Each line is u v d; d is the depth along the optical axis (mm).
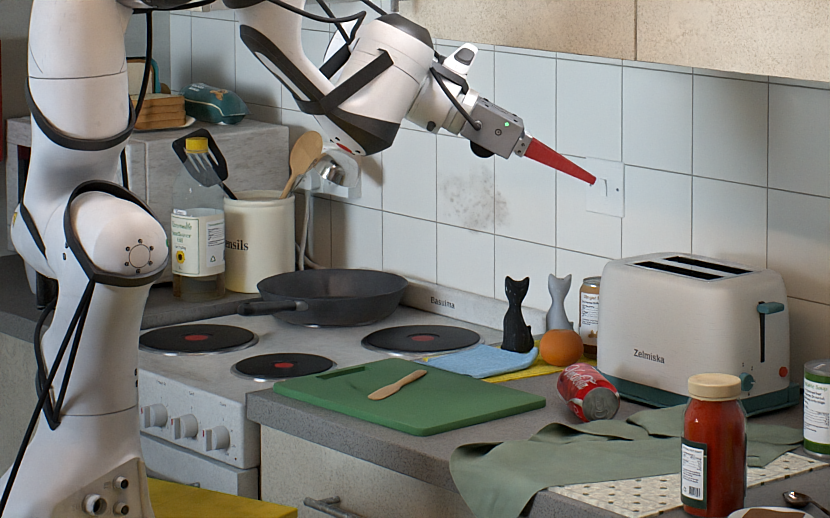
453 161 3669
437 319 3645
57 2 2474
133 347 2539
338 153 3771
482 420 2939
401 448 2833
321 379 3125
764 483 2663
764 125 3139
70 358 2471
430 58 2803
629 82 3342
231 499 2661
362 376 3142
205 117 3974
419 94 2859
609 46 2898
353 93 2739
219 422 3147
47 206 2529
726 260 3099
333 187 3876
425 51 2790
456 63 2905
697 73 3233
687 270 3036
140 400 3307
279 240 3764
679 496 2603
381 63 2755
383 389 3051
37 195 2531
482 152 2880
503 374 3193
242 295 3746
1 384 3687
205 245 3678
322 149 3895
